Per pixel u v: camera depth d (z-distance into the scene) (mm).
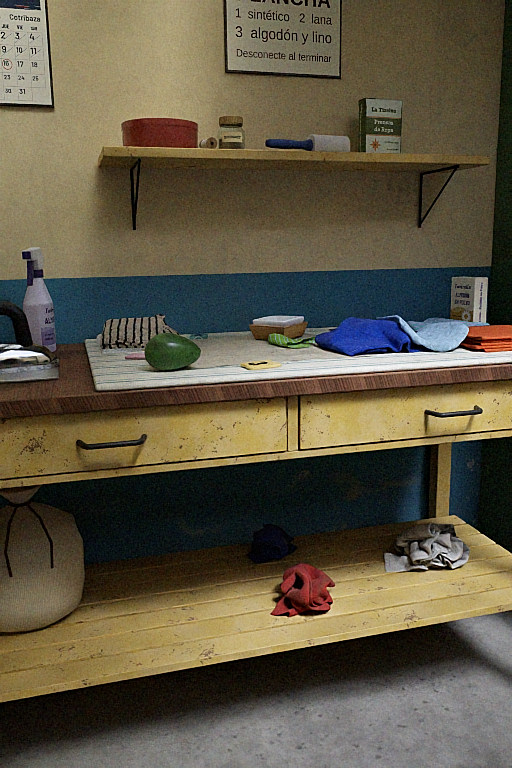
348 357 1342
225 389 1167
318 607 1462
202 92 1685
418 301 1952
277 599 1541
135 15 1612
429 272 1945
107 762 1433
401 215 1890
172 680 1702
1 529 1390
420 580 1618
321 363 1286
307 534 1997
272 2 1684
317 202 1817
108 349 1448
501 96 1894
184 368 1247
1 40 1538
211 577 1648
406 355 1364
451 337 1441
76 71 1599
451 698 1619
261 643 1371
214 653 1340
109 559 1843
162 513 1861
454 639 1860
